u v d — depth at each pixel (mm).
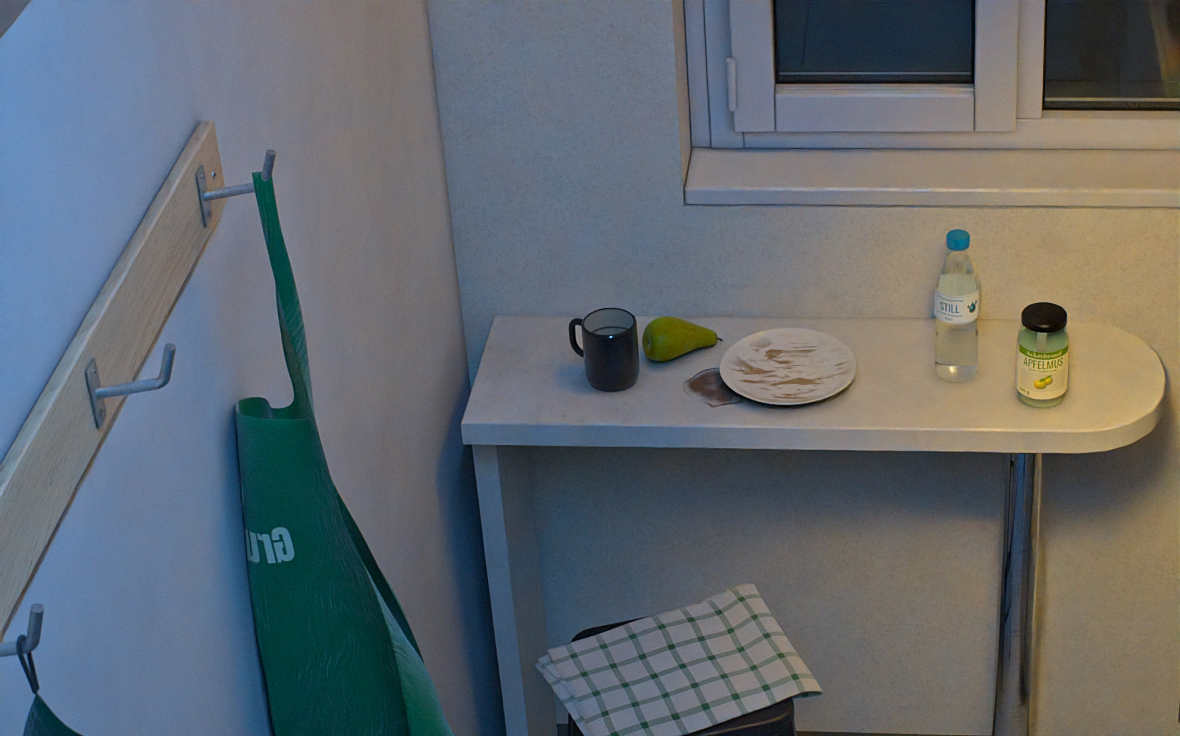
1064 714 3790
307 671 2462
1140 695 3749
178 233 2128
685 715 3104
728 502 3641
